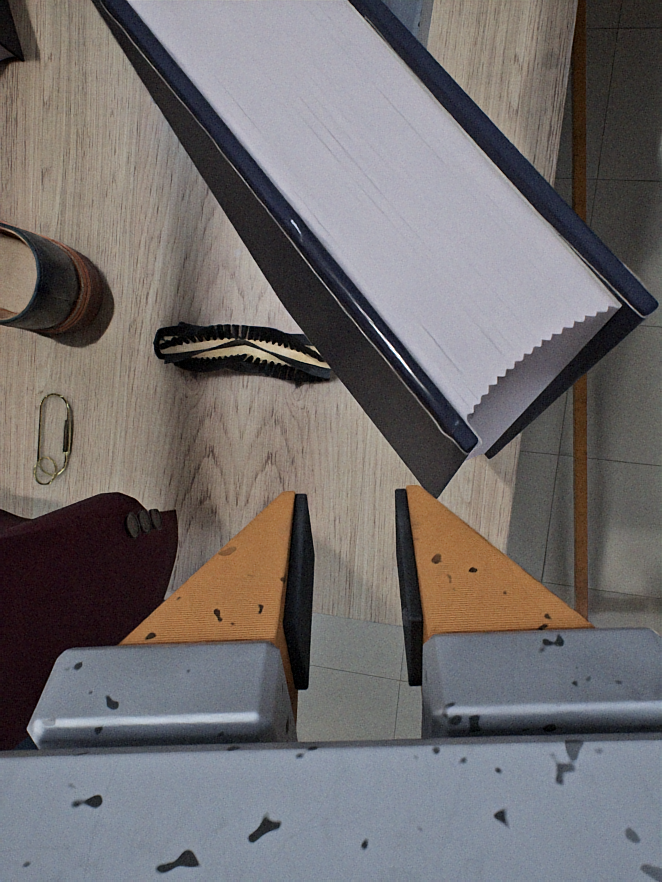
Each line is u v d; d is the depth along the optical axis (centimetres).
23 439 60.3
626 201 131.5
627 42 128.3
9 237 55.1
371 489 54.6
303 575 9.5
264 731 6.6
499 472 52.4
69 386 58.8
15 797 5.3
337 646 154.1
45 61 55.8
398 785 5.2
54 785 5.4
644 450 136.2
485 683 6.7
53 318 52.1
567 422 138.5
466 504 53.2
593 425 137.6
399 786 5.1
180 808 5.1
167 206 55.2
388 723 153.9
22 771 5.5
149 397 57.5
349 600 56.1
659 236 131.1
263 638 7.8
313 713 157.2
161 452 57.9
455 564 8.7
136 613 38.1
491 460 52.5
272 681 7.0
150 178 55.2
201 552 58.2
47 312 50.8
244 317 55.0
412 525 9.5
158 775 5.4
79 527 30.6
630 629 7.1
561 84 48.4
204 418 56.7
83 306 54.5
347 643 153.6
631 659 6.8
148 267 56.1
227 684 6.9
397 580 55.1
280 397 55.2
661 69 127.8
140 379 57.5
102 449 58.9
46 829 5.1
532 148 49.3
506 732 6.5
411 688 151.8
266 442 55.9
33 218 57.7
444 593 8.3
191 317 55.9
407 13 18.0
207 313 55.6
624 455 137.1
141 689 6.9
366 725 155.0
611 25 128.5
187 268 55.5
